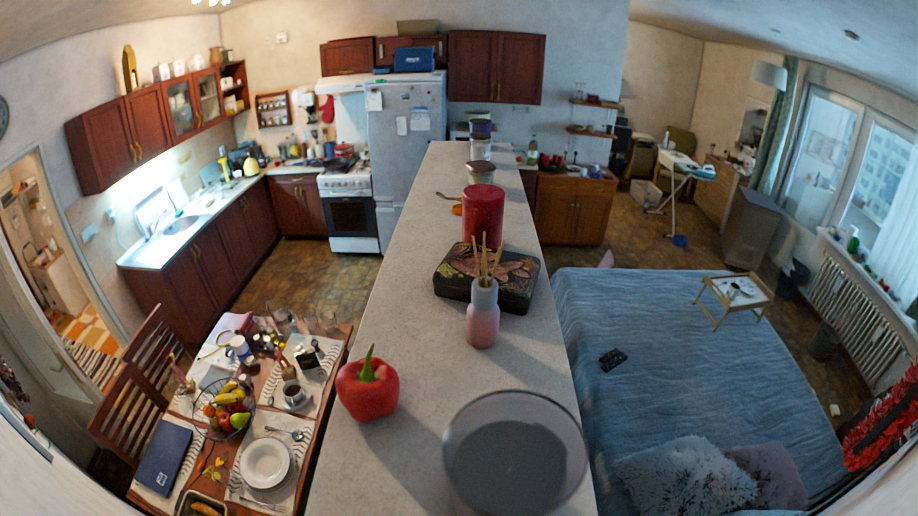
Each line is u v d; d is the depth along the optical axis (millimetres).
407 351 521
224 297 2541
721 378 1575
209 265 2338
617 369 1688
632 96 5069
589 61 2833
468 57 2580
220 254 2486
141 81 1693
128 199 1809
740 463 1050
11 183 1433
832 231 2338
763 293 1864
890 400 309
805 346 2305
